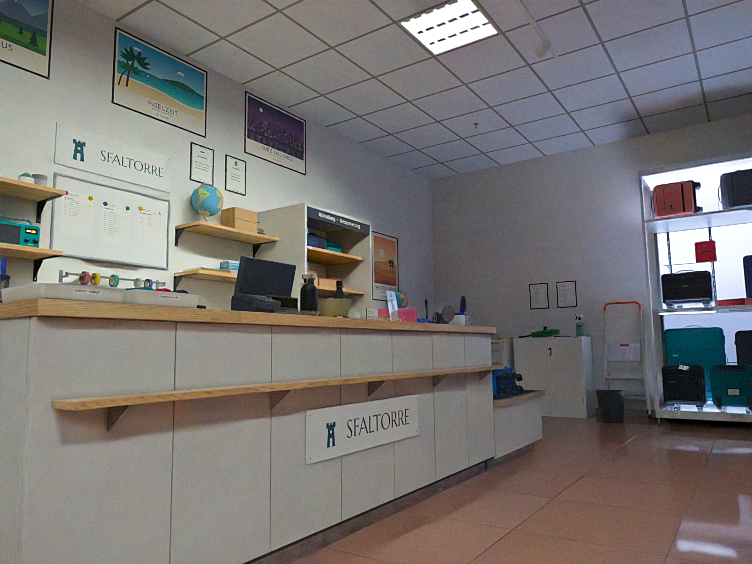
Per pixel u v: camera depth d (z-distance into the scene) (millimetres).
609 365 6411
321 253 5118
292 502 2020
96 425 1450
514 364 6597
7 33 3434
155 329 1614
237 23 4116
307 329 2162
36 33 3578
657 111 5779
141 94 4178
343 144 6275
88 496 1418
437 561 2067
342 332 2344
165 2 3856
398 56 4615
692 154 6126
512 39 4387
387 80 5023
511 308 7132
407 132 6234
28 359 1346
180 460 1649
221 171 4769
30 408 1322
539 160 7099
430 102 5485
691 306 5766
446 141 6523
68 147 3684
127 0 3828
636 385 6234
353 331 2408
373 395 2494
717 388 5267
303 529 2056
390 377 2428
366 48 4484
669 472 3455
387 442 2543
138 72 4172
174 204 4349
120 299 1510
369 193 6634
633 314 6317
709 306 5689
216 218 4683
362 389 2429
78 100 3777
